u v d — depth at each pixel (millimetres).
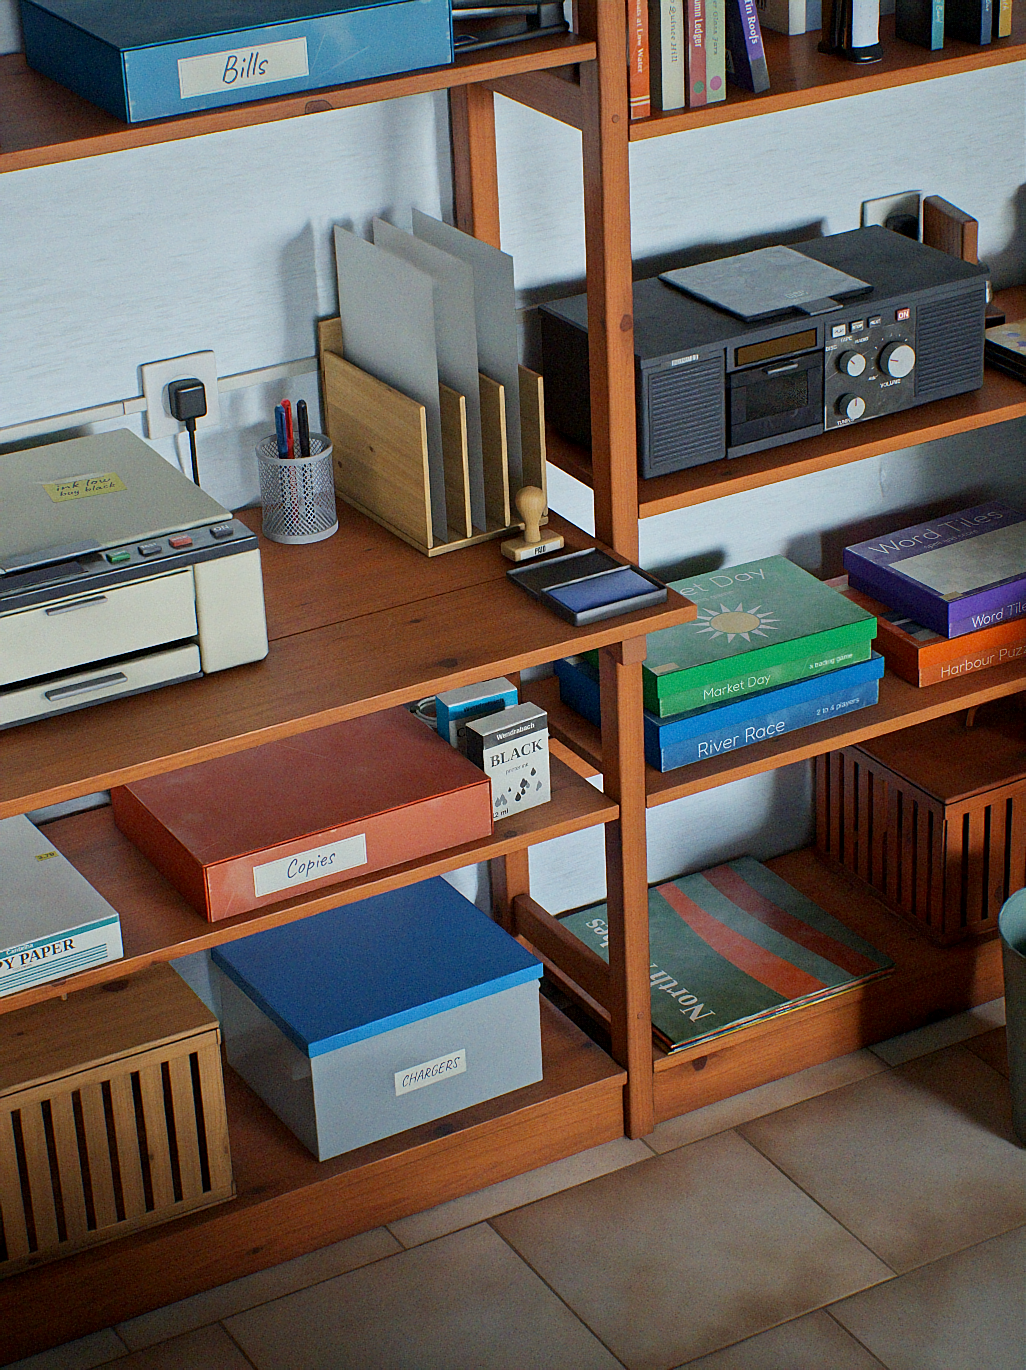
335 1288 3348
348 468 3334
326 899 3216
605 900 3856
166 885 3249
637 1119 3558
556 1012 3640
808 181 3594
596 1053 3559
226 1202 3328
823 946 3719
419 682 2962
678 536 3696
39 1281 3218
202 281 3248
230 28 2812
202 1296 3345
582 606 3068
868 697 3548
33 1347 3257
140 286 3214
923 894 3735
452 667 2988
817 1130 3577
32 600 2856
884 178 3648
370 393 3237
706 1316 3279
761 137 3537
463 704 3363
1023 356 3497
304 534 3266
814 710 3512
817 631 3472
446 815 3276
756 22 3094
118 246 3184
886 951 3733
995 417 3430
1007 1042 3515
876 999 3699
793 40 3303
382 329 3226
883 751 3750
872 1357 3209
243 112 2828
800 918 3780
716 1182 3493
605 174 3049
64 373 3208
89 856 3312
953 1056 3703
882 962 3681
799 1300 3297
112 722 2912
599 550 3203
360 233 3321
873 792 3773
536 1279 3348
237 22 2831
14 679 2873
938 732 3789
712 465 3315
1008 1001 3465
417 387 3192
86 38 2831
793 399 3375
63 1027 3231
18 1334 3241
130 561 2902
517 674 3580
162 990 3288
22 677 2877
